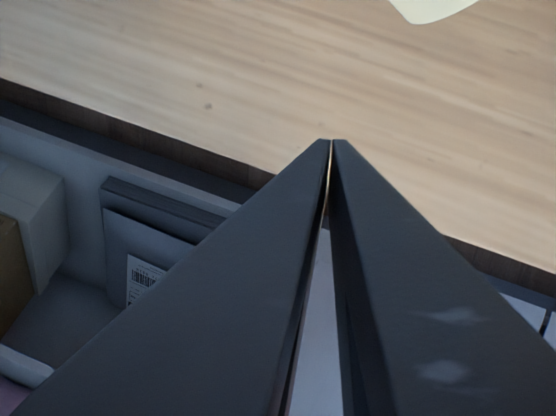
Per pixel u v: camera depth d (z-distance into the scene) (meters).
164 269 1.715
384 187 0.112
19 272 1.789
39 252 1.805
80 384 0.080
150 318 0.089
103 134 1.838
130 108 0.309
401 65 0.256
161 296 0.092
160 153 1.807
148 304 0.091
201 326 0.088
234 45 0.275
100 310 1.958
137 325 0.088
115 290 1.821
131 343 0.085
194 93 0.293
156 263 1.714
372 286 0.095
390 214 0.107
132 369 0.082
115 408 0.078
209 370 0.083
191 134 0.305
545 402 0.080
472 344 0.087
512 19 0.234
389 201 0.109
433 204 0.283
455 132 0.263
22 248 1.774
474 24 0.239
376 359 0.090
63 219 1.859
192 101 0.296
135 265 1.733
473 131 0.260
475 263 1.663
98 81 0.307
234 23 0.270
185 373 0.083
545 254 0.278
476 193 0.274
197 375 0.083
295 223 0.105
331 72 0.267
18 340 1.904
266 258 0.099
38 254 1.804
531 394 0.081
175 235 1.718
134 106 0.307
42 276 1.852
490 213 0.276
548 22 0.230
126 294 1.807
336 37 0.259
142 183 1.718
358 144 0.280
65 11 0.293
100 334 0.086
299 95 0.277
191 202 1.697
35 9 0.297
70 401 0.078
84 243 1.907
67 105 1.826
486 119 0.256
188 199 1.695
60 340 1.909
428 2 0.174
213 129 0.300
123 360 0.083
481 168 0.267
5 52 0.315
